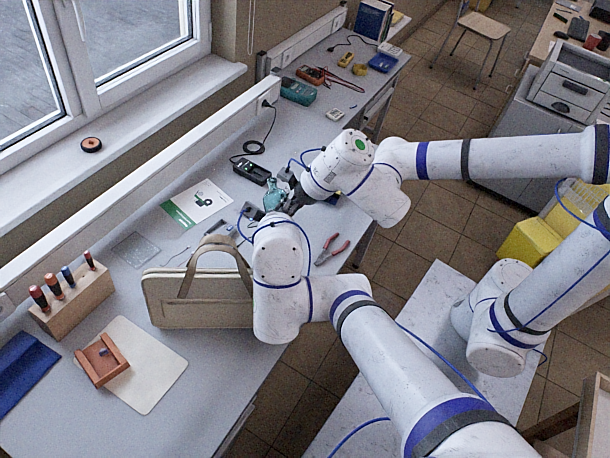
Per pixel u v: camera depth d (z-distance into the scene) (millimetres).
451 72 3982
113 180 1537
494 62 3938
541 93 2353
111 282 1201
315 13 2286
